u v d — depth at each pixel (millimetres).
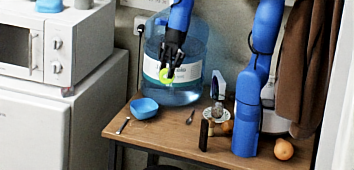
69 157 2048
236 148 1910
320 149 1699
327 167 1710
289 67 1730
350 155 331
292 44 1721
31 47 1959
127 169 2651
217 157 1895
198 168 2538
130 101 2190
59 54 1987
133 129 2006
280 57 1757
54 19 1986
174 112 2143
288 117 1766
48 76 2029
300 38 1704
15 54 2048
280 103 1774
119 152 2545
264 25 1748
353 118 324
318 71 1753
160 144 1933
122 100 2450
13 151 2023
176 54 1786
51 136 1958
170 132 2009
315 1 1647
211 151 1924
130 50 2451
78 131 2062
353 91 322
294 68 1723
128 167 2646
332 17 1704
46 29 1969
